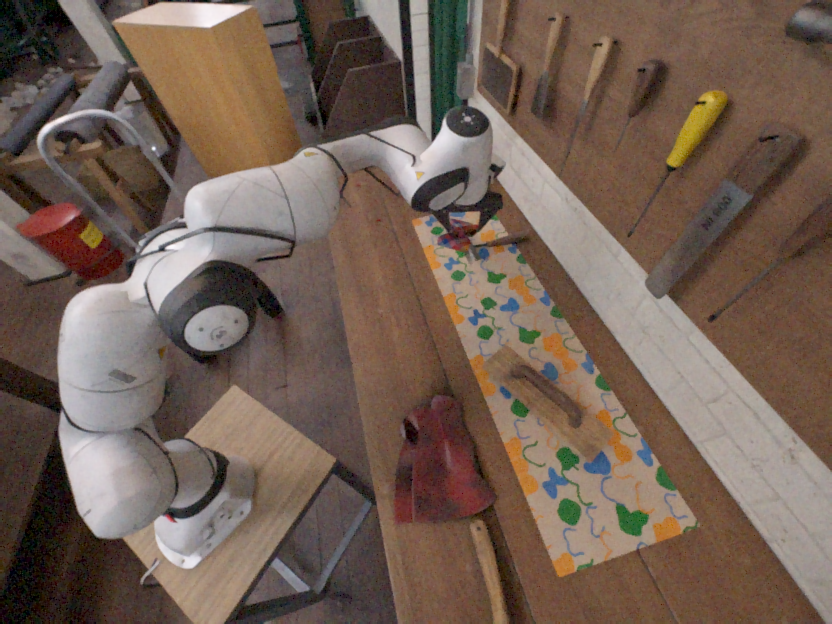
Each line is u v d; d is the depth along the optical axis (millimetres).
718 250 524
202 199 393
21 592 1344
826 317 417
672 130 546
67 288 2328
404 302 949
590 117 710
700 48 477
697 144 494
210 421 908
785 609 538
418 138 579
